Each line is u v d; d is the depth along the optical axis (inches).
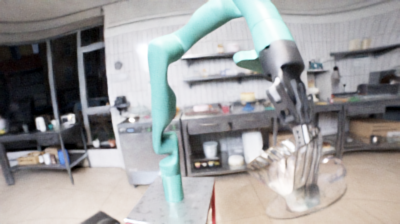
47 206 76.50
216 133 115.18
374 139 89.11
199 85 110.88
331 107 83.20
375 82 95.95
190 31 19.50
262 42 11.36
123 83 111.91
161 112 26.79
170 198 33.77
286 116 10.00
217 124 86.46
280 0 99.80
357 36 101.51
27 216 71.33
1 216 74.76
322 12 98.39
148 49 21.80
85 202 80.74
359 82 106.31
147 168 91.40
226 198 80.52
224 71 100.52
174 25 105.44
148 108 113.94
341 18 100.04
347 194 65.14
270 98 9.97
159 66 22.15
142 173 91.73
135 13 104.58
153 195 36.82
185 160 97.30
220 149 116.75
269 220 60.08
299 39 103.54
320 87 100.48
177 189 33.59
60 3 89.48
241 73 108.40
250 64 13.44
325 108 83.42
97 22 115.85
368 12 99.35
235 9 15.57
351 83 106.60
